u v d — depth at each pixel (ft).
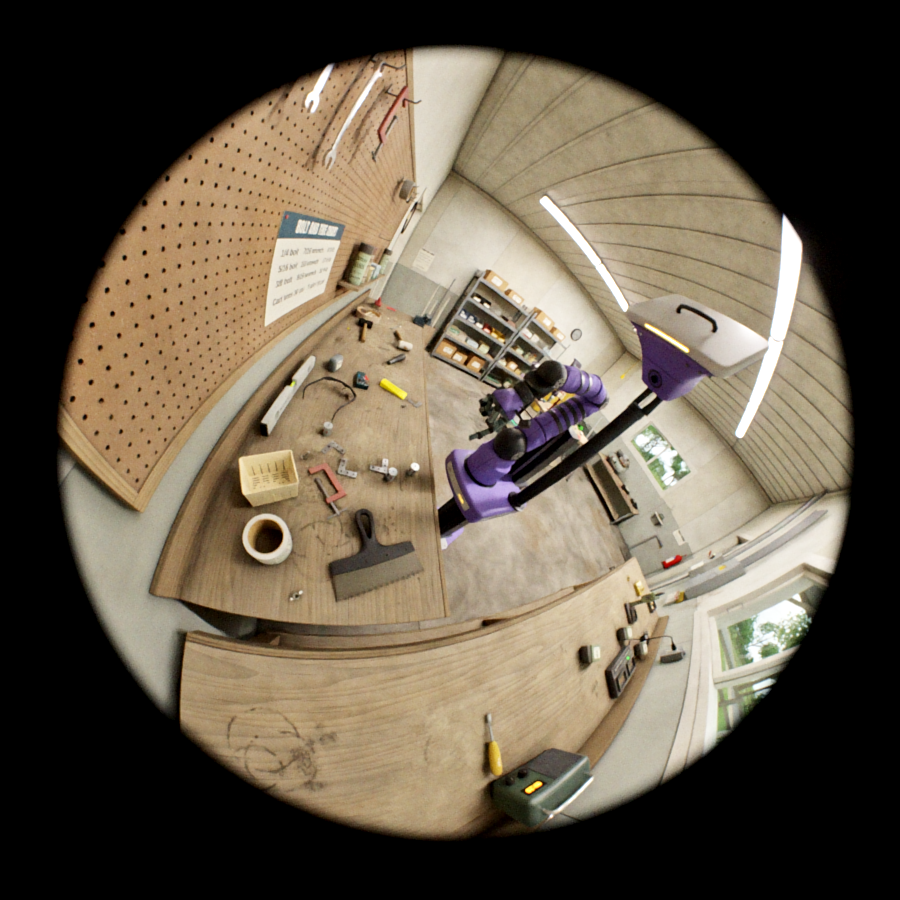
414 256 8.923
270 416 1.617
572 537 8.523
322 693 0.706
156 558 0.448
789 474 2.624
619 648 2.103
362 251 2.199
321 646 2.040
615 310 9.964
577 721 1.081
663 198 1.723
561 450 2.492
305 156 0.433
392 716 0.779
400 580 1.582
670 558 8.184
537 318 11.292
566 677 1.497
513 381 16.499
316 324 2.617
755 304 1.652
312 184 0.665
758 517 4.621
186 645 0.394
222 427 1.126
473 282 10.464
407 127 0.874
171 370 0.461
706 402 7.460
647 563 9.946
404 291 10.354
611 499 13.794
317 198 0.818
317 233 1.137
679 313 0.987
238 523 1.092
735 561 2.706
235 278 0.631
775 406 2.531
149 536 0.424
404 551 1.745
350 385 2.781
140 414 0.337
